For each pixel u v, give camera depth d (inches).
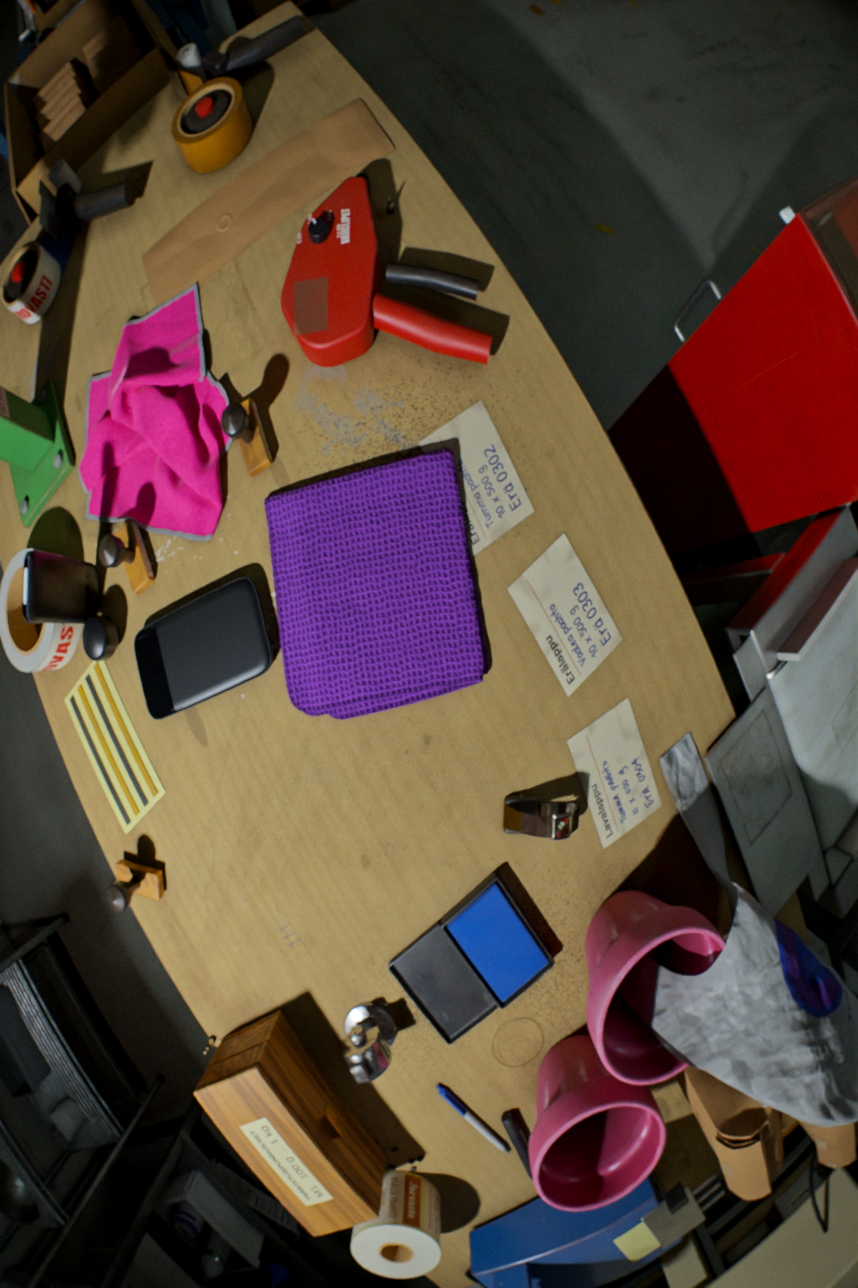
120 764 17.90
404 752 17.99
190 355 17.99
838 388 15.24
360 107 18.74
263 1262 40.76
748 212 53.72
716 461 26.47
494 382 18.39
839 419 15.92
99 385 18.31
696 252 53.40
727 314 19.74
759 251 53.45
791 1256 10.09
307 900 17.81
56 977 45.34
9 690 51.67
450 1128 17.45
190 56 16.89
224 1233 36.56
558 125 53.95
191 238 18.57
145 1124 49.64
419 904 17.81
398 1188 16.29
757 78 54.86
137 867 17.30
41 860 50.96
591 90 54.23
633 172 53.75
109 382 17.65
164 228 18.67
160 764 17.96
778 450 20.79
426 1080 17.55
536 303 53.04
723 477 26.51
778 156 54.22
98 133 19.11
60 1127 35.33
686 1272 14.02
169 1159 37.47
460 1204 17.26
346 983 17.70
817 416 17.17
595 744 17.97
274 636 18.11
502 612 18.14
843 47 56.09
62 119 20.54
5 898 50.68
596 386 52.75
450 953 17.63
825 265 12.95
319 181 18.61
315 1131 14.58
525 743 18.00
